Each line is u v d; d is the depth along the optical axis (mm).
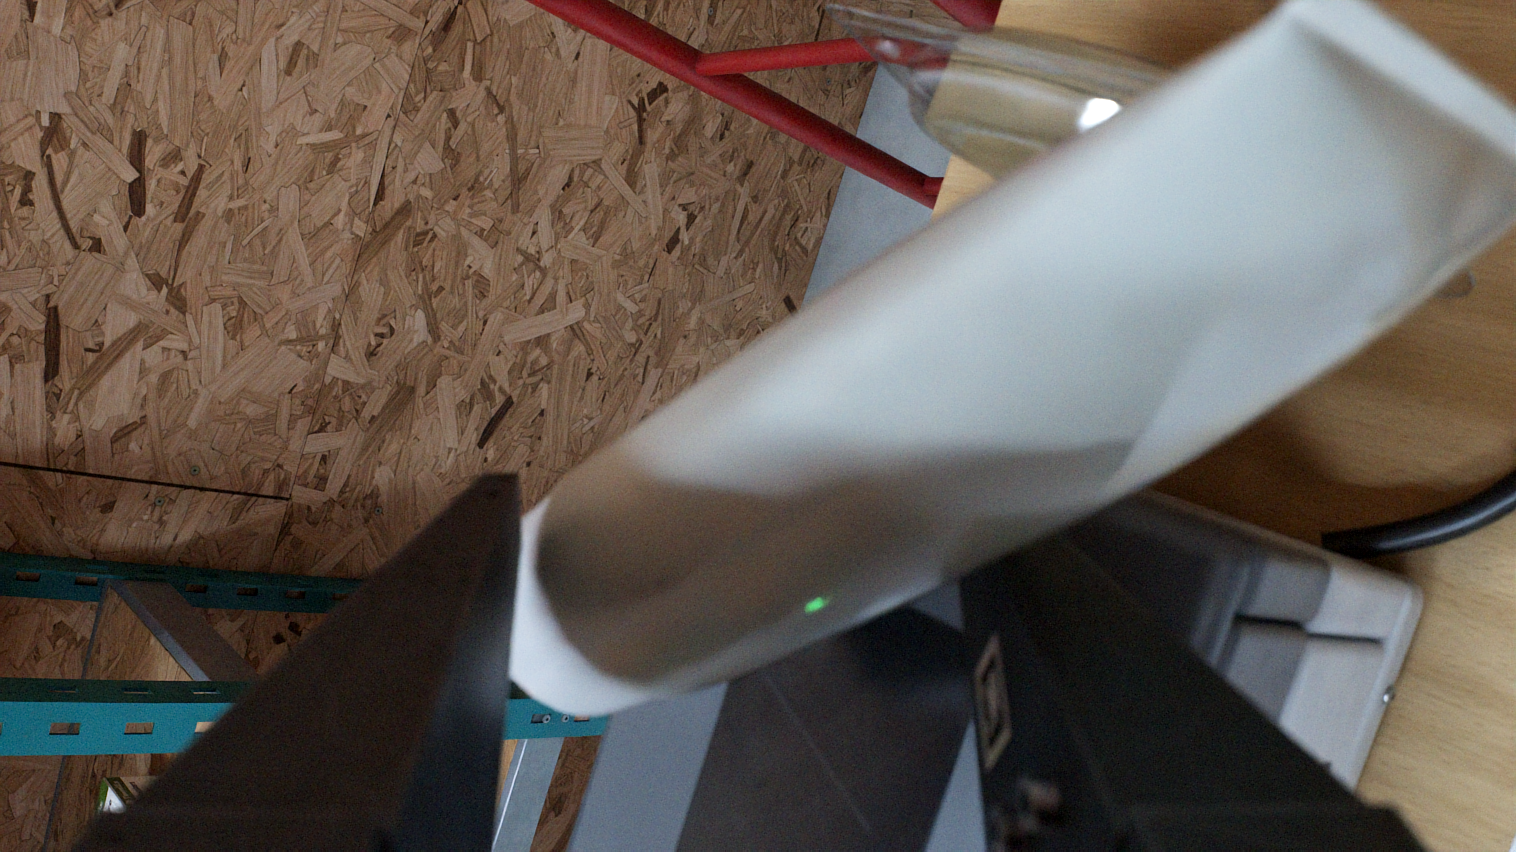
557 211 1297
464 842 136
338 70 1090
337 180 1119
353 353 1179
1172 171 92
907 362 116
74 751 793
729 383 143
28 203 943
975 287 108
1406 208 98
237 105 1037
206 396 1090
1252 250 96
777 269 1557
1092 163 96
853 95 1564
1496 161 106
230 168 1048
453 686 129
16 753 765
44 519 1020
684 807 237
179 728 842
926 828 199
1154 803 111
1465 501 255
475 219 1230
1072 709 124
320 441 1181
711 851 230
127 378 1037
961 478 124
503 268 1270
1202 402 113
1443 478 266
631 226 1372
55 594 1037
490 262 1257
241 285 1084
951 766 198
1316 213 94
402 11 1115
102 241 991
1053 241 101
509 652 165
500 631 158
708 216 1449
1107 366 108
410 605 138
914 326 114
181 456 1090
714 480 140
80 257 982
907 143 1529
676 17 1334
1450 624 261
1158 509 186
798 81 1489
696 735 237
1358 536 264
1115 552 185
